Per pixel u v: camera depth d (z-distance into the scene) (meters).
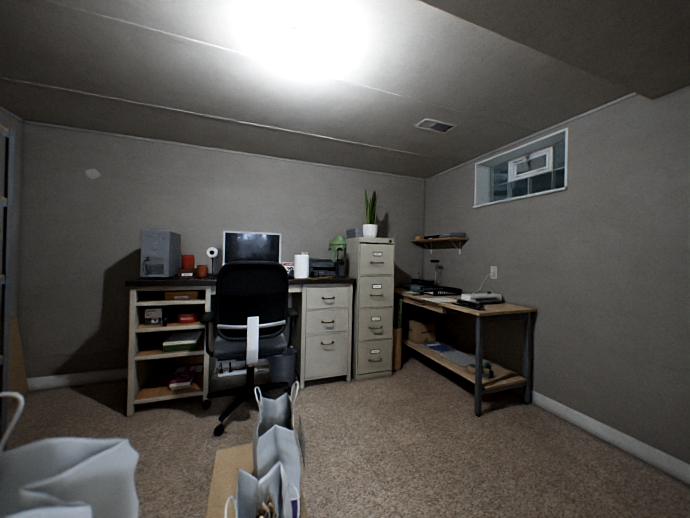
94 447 0.337
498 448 1.627
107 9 1.146
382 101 1.779
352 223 3.163
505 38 1.250
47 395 2.104
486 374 2.188
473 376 2.150
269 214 2.829
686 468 1.400
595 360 1.779
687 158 1.427
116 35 1.283
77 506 0.258
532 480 1.396
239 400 1.856
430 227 3.399
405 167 3.076
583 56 1.237
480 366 1.950
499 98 1.717
